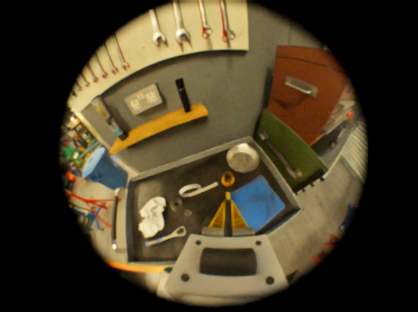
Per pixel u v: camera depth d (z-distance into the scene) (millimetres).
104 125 298
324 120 198
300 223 702
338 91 115
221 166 443
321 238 480
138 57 183
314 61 135
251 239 68
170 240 253
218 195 360
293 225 717
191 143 615
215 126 581
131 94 283
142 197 371
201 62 299
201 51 263
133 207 336
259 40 253
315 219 658
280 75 293
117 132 301
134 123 377
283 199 303
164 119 382
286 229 714
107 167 960
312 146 299
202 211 325
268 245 56
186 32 168
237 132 683
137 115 359
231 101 487
